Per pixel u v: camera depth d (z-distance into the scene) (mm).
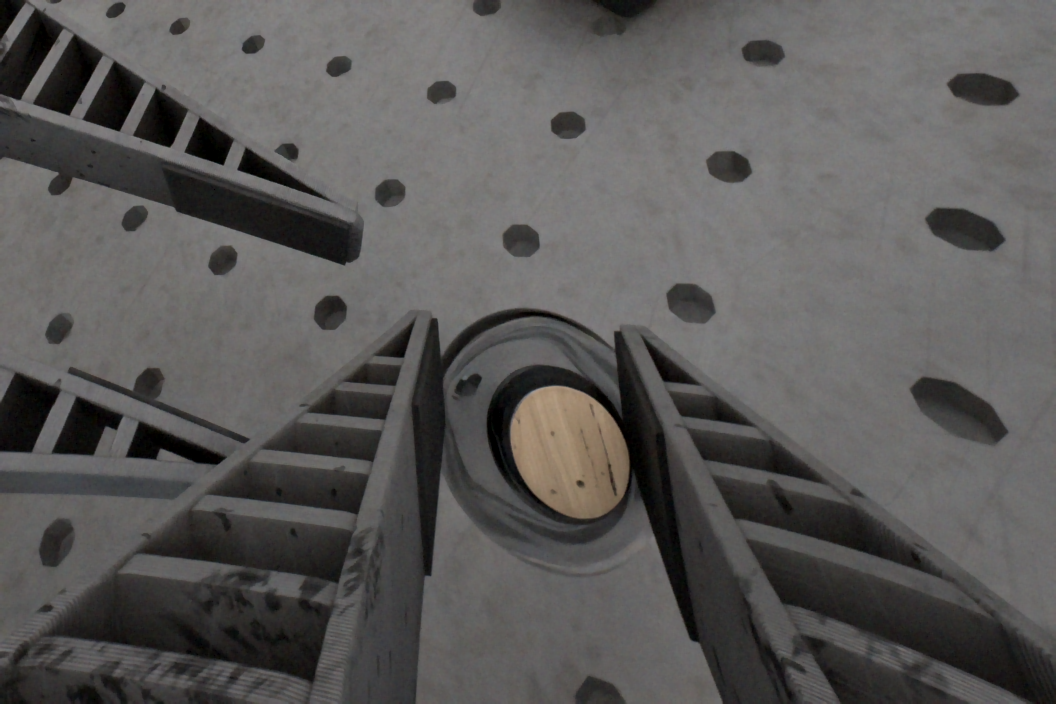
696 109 294
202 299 313
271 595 76
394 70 356
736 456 104
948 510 212
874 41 290
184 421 125
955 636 82
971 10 288
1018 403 221
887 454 220
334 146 339
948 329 232
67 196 376
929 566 85
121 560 82
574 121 315
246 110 372
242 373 288
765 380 235
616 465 116
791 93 287
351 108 350
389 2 386
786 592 84
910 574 84
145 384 306
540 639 216
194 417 127
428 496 116
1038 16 281
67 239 359
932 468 217
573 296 266
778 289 248
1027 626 81
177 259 330
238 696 66
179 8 442
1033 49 274
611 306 260
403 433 105
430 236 297
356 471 96
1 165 407
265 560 87
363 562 79
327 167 333
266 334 294
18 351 329
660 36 320
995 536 209
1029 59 272
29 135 164
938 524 211
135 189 168
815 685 70
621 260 268
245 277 313
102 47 165
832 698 69
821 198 261
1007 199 248
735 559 81
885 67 283
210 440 124
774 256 254
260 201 147
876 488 216
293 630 76
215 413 282
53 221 369
